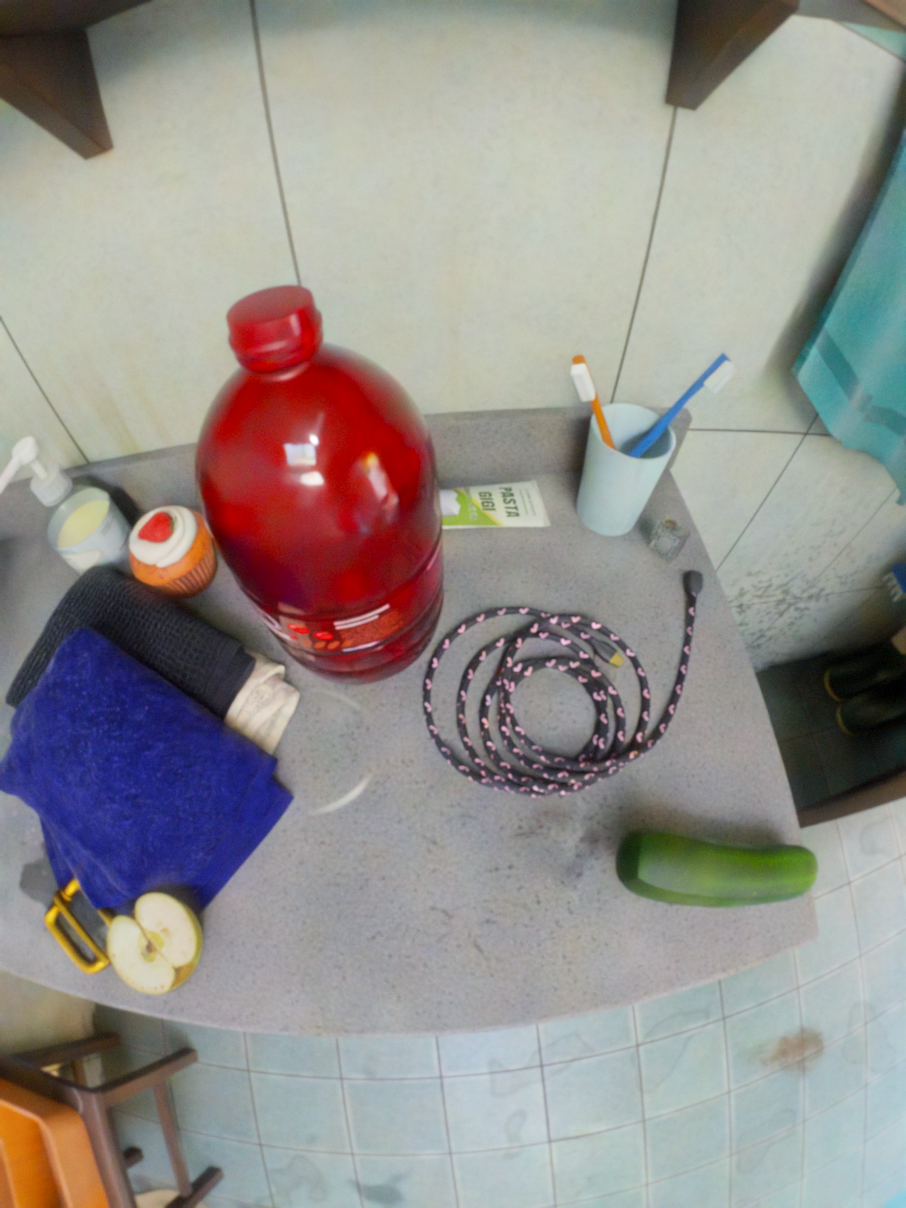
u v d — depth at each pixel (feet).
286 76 0.598
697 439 1.531
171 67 0.517
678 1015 2.445
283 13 0.479
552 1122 2.076
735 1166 1.615
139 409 1.213
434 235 0.941
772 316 1.120
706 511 1.870
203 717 0.970
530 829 1.007
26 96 0.344
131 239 0.815
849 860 2.880
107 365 1.072
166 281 0.925
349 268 0.987
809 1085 1.909
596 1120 2.056
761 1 0.297
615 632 1.257
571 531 1.431
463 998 0.816
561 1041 2.421
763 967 2.549
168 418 1.260
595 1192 1.679
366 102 0.673
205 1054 2.279
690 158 0.774
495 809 1.032
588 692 1.173
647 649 1.229
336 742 1.115
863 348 0.989
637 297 1.094
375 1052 2.397
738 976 2.542
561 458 1.494
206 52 0.512
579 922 0.895
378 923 0.902
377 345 1.173
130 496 1.413
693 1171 1.667
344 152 0.759
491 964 0.855
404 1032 0.775
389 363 1.223
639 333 1.186
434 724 1.121
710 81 0.542
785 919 0.849
